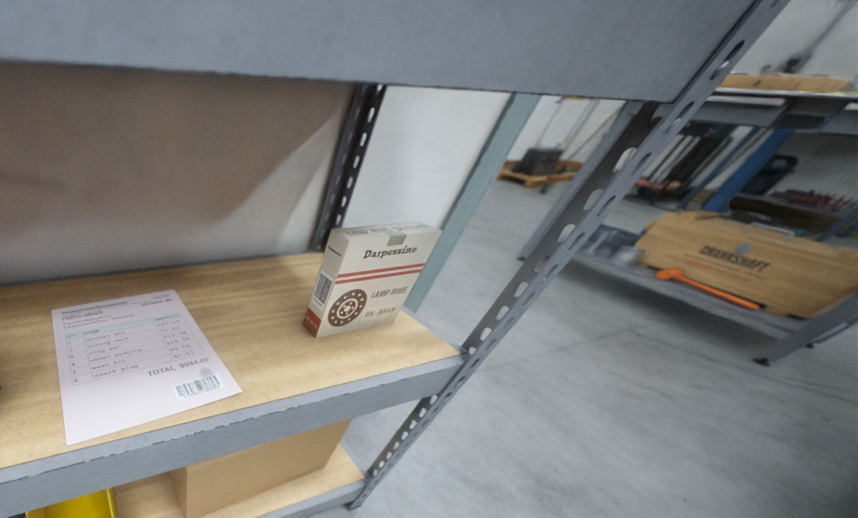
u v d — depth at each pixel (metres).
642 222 2.907
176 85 0.502
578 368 1.311
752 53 3.143
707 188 3.173
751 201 3.285
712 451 1.032
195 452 0.399
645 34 0.228
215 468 0.563
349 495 0.760
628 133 0.326
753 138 3.215
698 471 0.974
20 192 0.525
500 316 1.581
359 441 0.993
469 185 0.812
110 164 0.541
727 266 1.495
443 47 0.190
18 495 0.337
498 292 1.767
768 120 1.275
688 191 3.478
